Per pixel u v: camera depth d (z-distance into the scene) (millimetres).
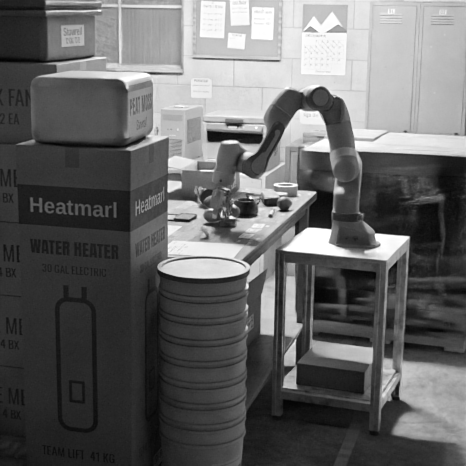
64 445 3550
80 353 3454
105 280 3373
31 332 3487
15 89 3822
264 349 4769
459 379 5049
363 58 6863
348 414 4595
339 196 4396
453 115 6377
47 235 3393
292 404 4701
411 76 6392
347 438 4340
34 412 3552
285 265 4374
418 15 6303
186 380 3456
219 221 4241
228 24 7037
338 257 4258
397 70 6406
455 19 6252
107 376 3448
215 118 6689
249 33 7013
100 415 3487
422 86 6388
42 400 3534
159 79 7261
